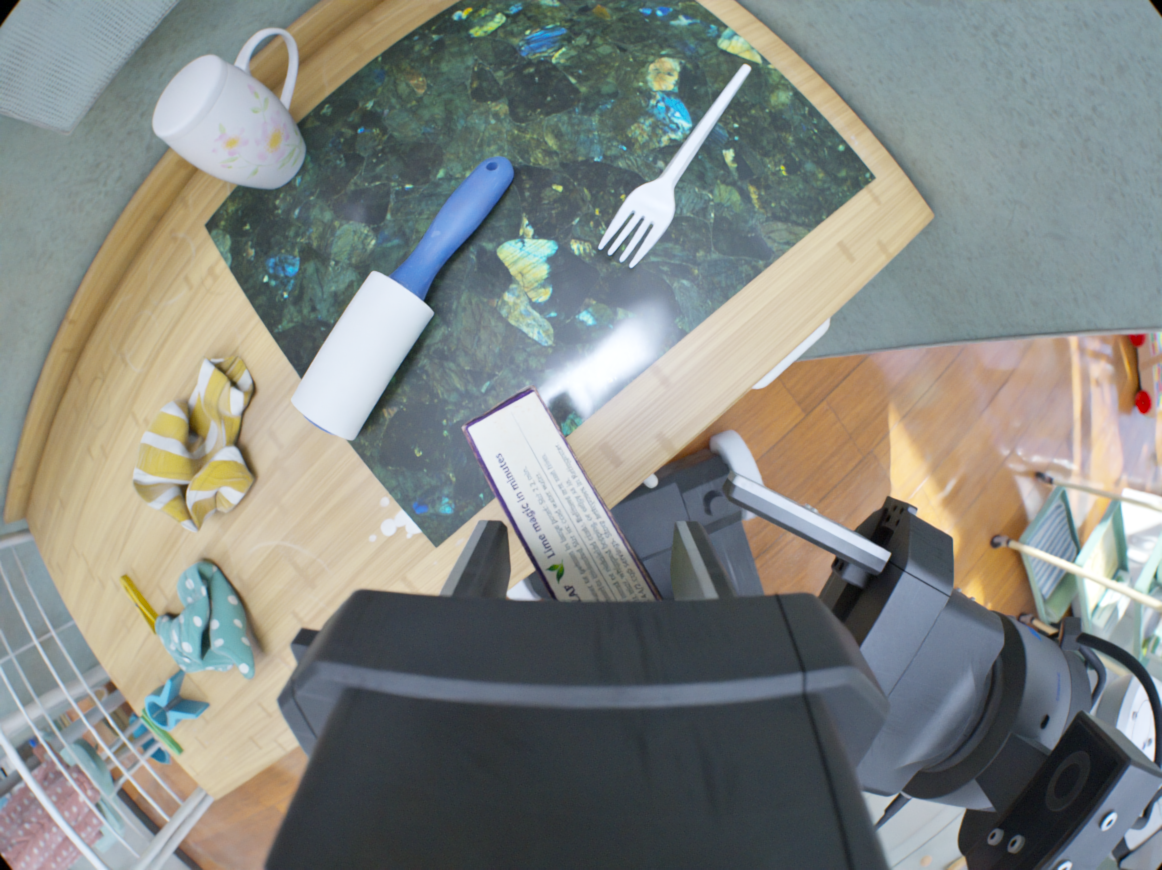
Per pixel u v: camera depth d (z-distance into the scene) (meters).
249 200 0.326
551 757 0.059
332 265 0.334
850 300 0.581
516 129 0.325
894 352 1.156
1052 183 0.194
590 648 0.077
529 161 0.328
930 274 0.403
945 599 0.127
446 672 0.071
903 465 1.187
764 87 0.320
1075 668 0.118
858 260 0.337
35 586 0.460
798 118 0.323
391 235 0.332
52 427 0.344
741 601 0.088
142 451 0.283
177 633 0.301
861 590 0.163
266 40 0.266
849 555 0.144
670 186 0.318
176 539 0.357
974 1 0.137
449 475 0.350
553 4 0.311
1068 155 0.164
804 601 0.086
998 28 0.139
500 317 0.340
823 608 0.085
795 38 0.308
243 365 0.339
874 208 0.332
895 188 0.330
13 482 0.306
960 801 0.117
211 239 0.330
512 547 0.357
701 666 0.073
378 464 0.349
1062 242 0.219
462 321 0.340
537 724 0.065
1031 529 1.075
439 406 0.346
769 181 0.330
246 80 0.211
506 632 0.081
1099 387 1.166
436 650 0.076
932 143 0.280
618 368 0.344
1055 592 1.077
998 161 0.230
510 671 0.072
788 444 1.178
